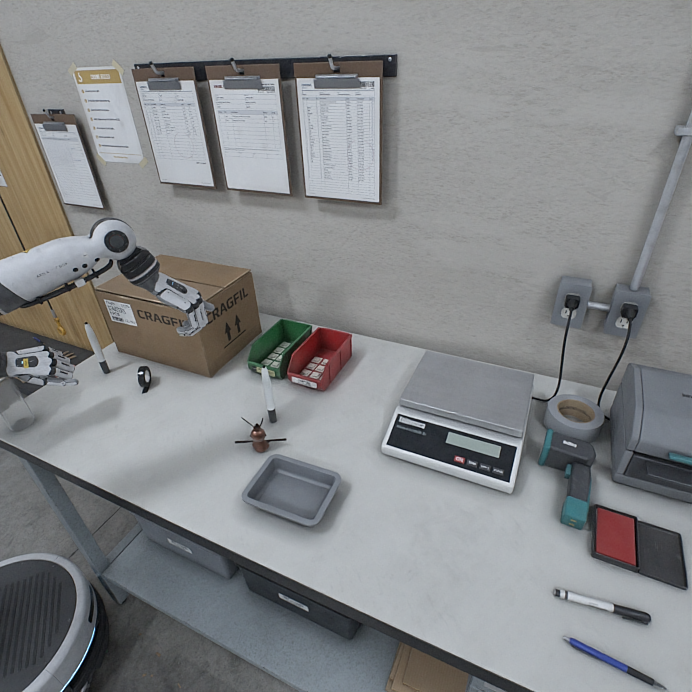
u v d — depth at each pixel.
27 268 0.671
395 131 1.068
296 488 0.906
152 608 1.584
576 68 0.860
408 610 0.705
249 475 0.943
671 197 0.880
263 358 1.292
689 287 0.974
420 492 0.893
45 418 1.114
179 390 1.191
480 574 0.750
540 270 1.094
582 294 1.035
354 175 1.130
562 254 1.052
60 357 1.018
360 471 0.943
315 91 1.060
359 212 1.221
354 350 1.322
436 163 1.067
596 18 0.810
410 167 1.098
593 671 0.626
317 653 1.255
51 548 1.791
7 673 1.198
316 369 1.239
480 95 0.953
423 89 0.994
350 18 0.981
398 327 1.368
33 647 1.250
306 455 0.985
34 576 1.427
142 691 1.373
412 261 1.230
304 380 1.160
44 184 1.715
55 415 1.123
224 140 1.238
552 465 0.923
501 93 0.935
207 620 1.339
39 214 1.830
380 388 1.171
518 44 0.879
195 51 1.177
